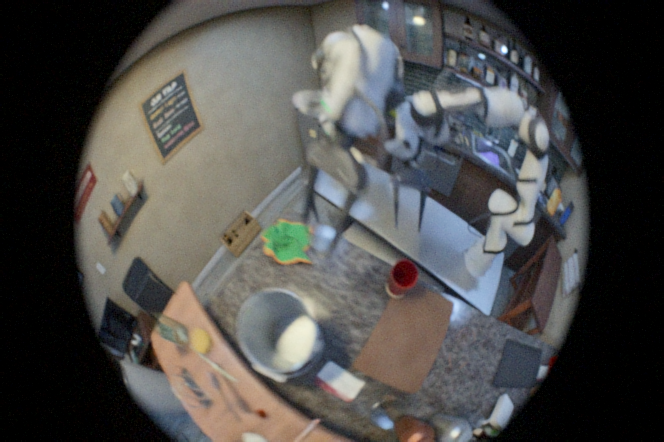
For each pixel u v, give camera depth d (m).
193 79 0.784
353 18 1.076
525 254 0.976
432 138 0.451
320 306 0.560
